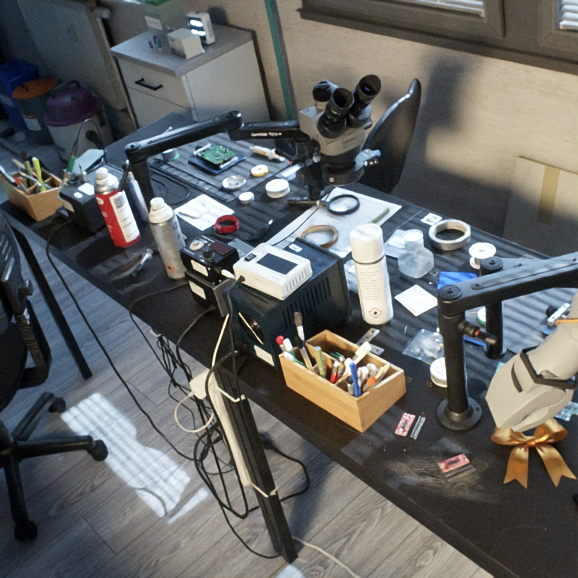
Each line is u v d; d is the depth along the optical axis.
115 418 2.617
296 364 1.462
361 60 2.643
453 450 1.347
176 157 2.373
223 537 2.175
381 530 2.099
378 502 2.170
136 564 2.159
